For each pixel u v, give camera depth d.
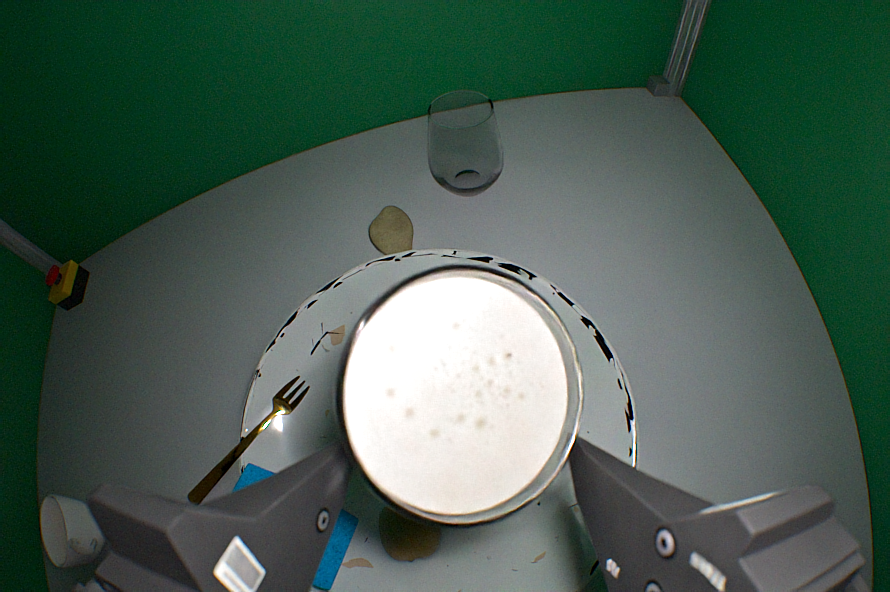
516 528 0.253
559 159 0.422
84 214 0.423
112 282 0.463
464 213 0.405
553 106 0.466
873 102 0.134
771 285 0.320
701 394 0.292
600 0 0.334
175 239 0.467
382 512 0.251
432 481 0.098
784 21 0.197
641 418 0.295
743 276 0.330
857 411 0.232
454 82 0.442
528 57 0.417
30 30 0.138
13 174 0.275
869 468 0.199
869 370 0.214
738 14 0.258
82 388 0.390
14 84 0.175
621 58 0.422
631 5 0.337
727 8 0.270
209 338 0.387
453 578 0.238
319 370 0.317
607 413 0.257
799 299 0.306
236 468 0.322
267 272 0.411
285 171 0.480
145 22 0.232
